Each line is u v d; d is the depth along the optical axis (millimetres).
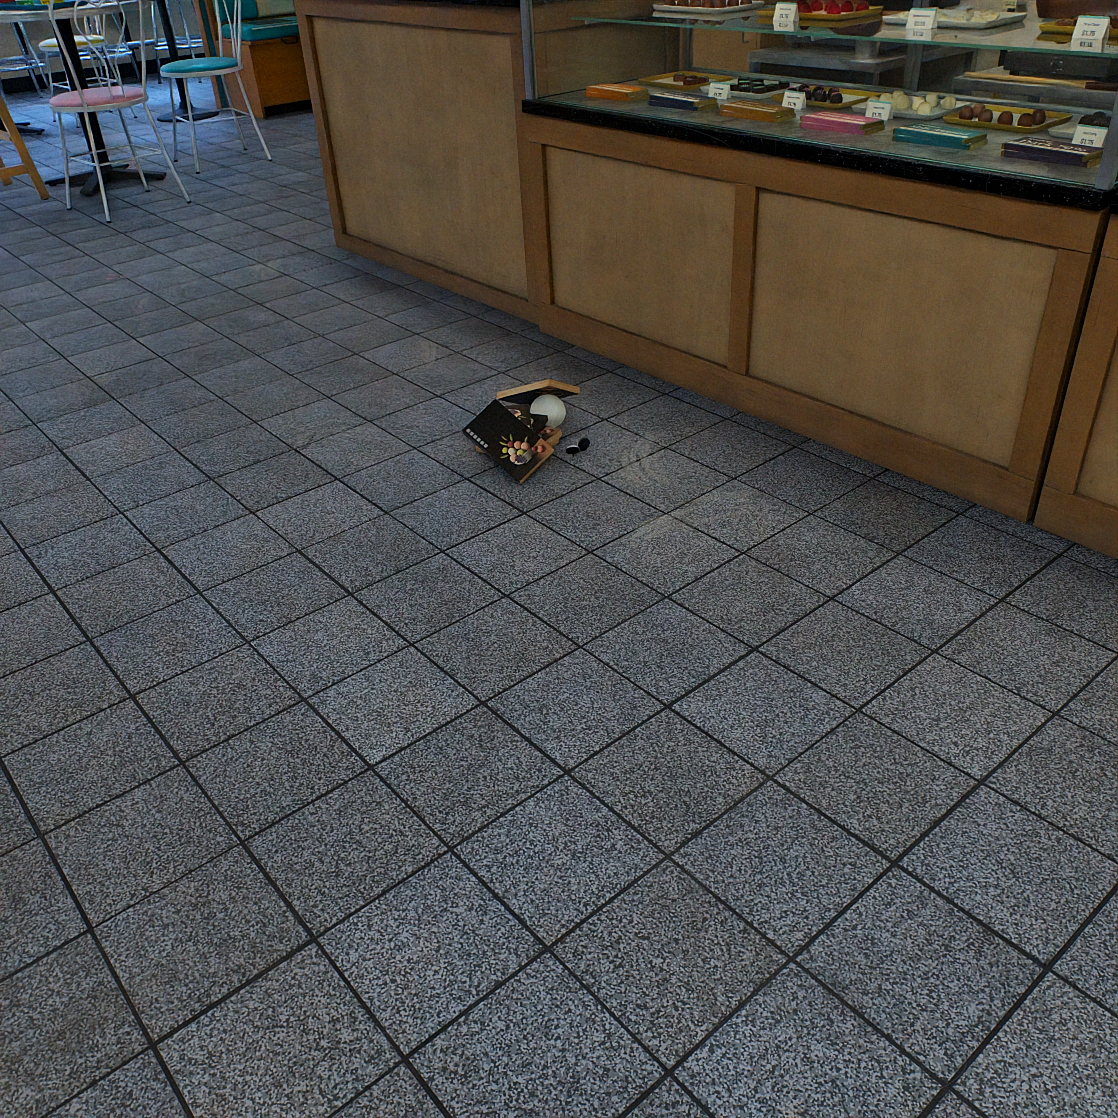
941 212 1813
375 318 3055
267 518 2081
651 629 1709
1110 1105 1019
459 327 2957
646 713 1536
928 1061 1066
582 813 1375
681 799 1388
